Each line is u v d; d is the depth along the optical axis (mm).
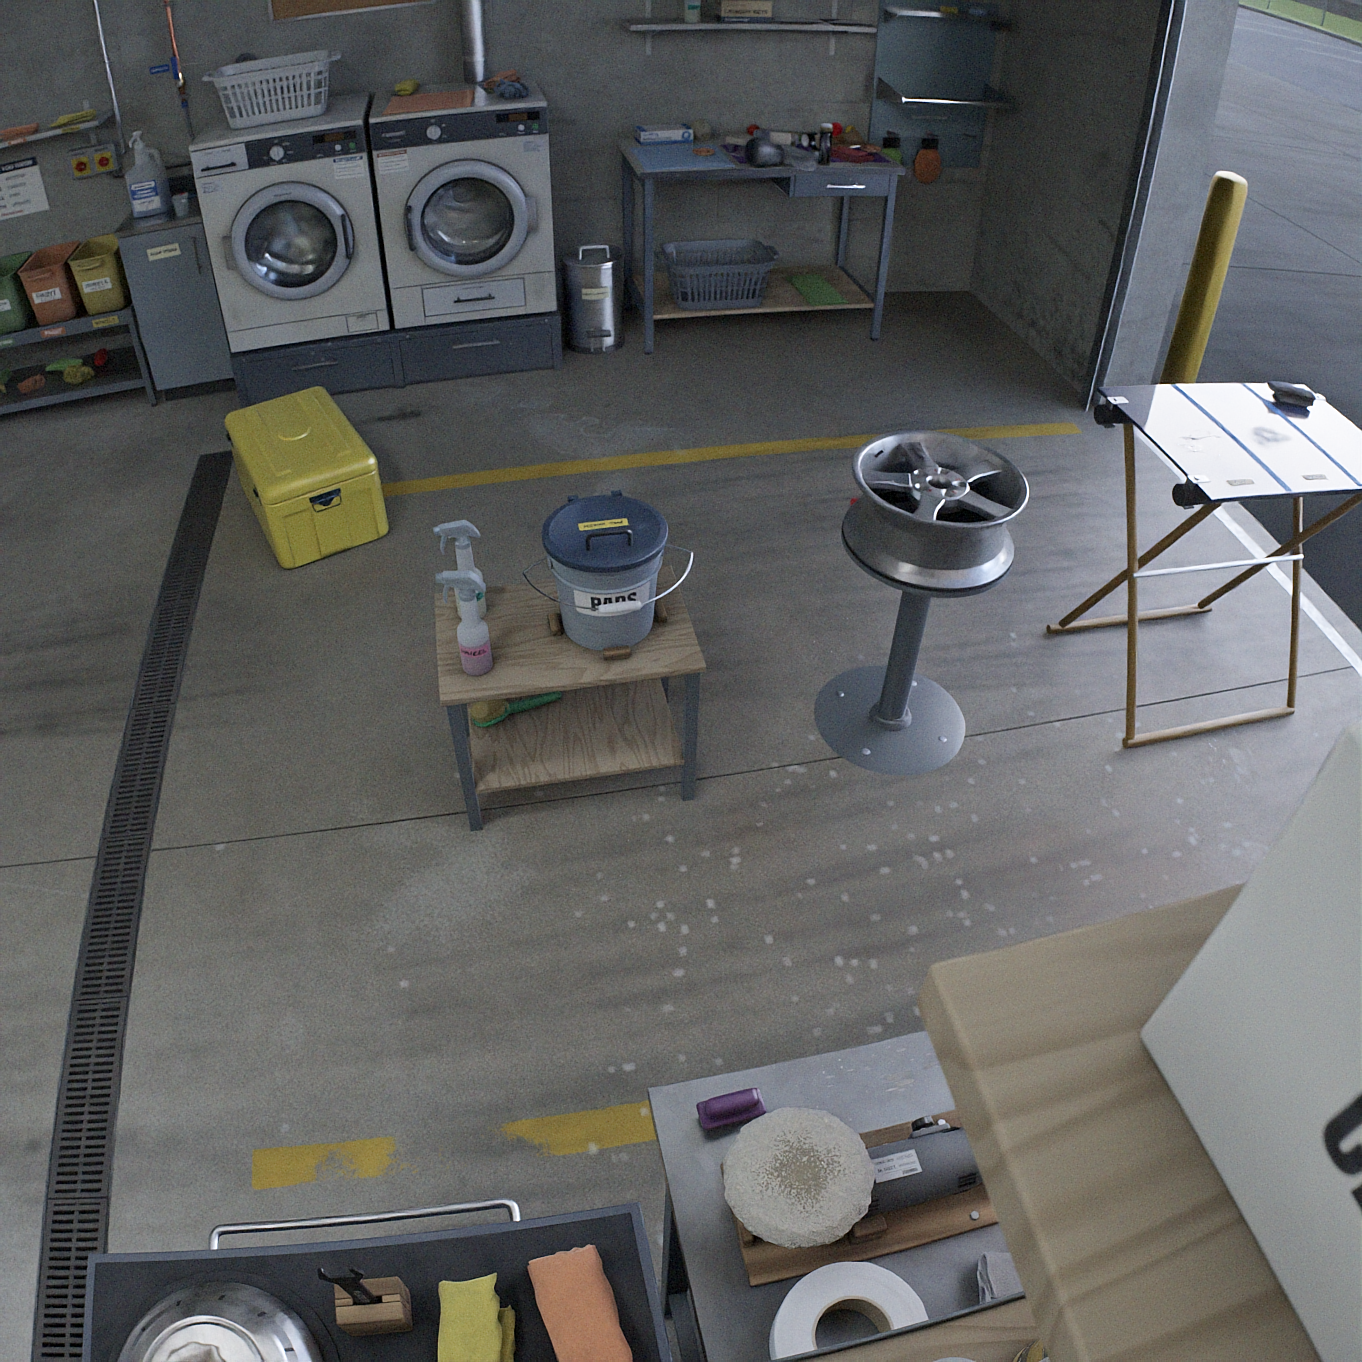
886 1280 908
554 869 2459
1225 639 3066
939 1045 241
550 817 2577
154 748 2748
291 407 3513
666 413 4084
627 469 3770
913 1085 1123
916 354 4533
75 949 2248
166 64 3667
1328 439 2355
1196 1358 167
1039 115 4114
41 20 3390
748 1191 901
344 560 3379
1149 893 2360
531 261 4024
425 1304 897
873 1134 1068
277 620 3154
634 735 2570
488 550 3406
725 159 4016
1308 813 162
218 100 3835
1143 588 3259
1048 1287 186
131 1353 799
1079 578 3294
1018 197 4466
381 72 3916
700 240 4744
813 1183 904
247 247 3700
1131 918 250
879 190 4114
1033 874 2420
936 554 2228
